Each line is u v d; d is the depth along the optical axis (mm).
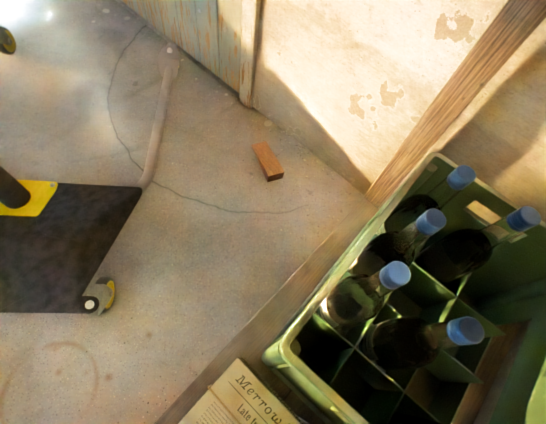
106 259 771
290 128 970
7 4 1120
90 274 658
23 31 1073
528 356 472
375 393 576
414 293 652
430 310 629
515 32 394
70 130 922
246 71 914
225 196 879
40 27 1090
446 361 544
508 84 509
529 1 370
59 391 646
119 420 635
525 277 561
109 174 873
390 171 679
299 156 964
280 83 873
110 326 707
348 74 702
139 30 1135
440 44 539
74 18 1127
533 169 565
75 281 633
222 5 835
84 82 1005
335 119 816
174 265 782
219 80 1063
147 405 650
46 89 978
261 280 787
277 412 486
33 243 618
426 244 675
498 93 527
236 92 1046
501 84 516
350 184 938
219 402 484
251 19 774
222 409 481
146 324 717
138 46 1100
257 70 902
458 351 636
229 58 956
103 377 664
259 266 802
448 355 526
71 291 630
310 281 685
